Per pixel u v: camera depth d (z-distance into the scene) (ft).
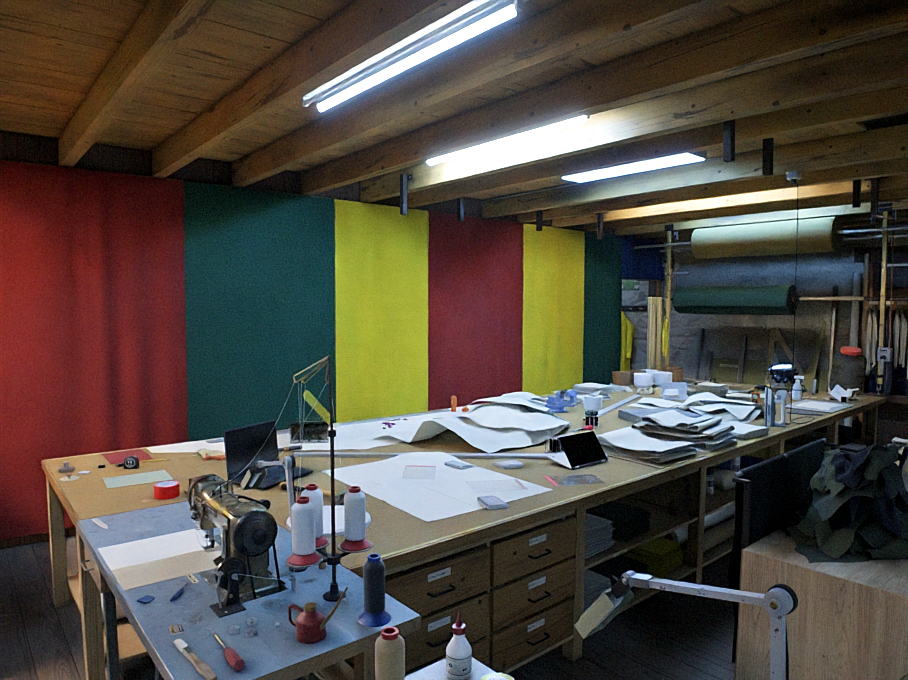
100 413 14.474
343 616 5.549
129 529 7.628
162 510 8.378
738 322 27.263
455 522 8.051
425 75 9.893
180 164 13.875
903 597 6.495
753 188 16.679
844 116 10.221
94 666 8.321
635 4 6.902
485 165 14.750
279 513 8.341
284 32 8.591
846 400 18.219
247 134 13.802
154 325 15.242
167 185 15.239
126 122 12.724
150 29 7.523
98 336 14.376
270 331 17.202
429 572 7.498
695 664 9.311
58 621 10.381
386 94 10.752
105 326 14.438
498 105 11.508
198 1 6.375
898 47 8.245
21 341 13.375
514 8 7.295
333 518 5.882
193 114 12.265
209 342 16.118
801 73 9.260
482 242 22.187
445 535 7.586
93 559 6.985
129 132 13.494
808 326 24.985
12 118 12.253
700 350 28.423
